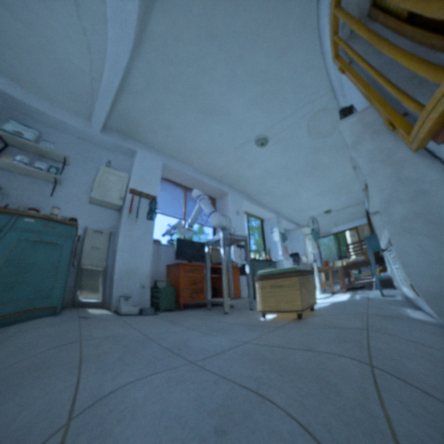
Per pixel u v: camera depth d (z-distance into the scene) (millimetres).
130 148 2314
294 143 2570
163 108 1944
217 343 749
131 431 271
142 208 2186
